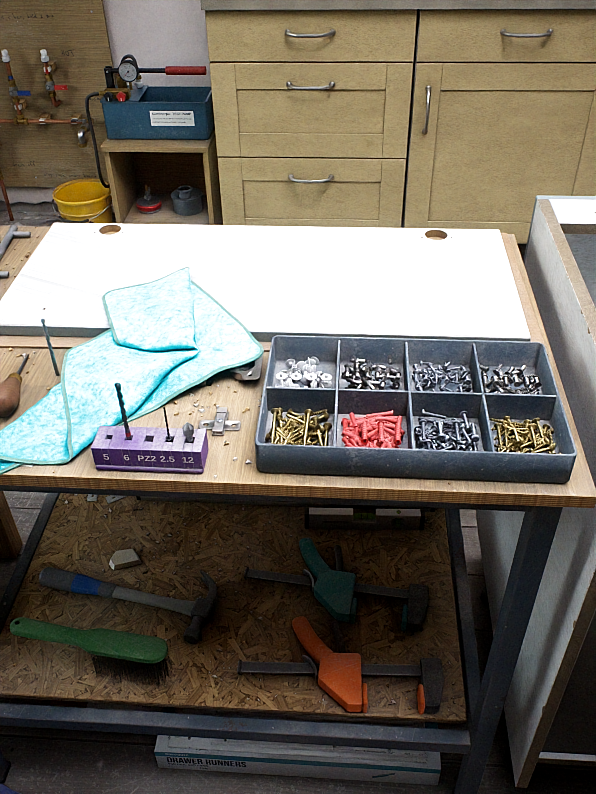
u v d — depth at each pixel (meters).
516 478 0.795
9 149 2.951
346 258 1.130
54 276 1.106
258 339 0.997
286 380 0.920
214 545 1.456
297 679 1.238
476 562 1.714
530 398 0.852
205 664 1.262
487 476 0.796
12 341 1.012
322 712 1.194
